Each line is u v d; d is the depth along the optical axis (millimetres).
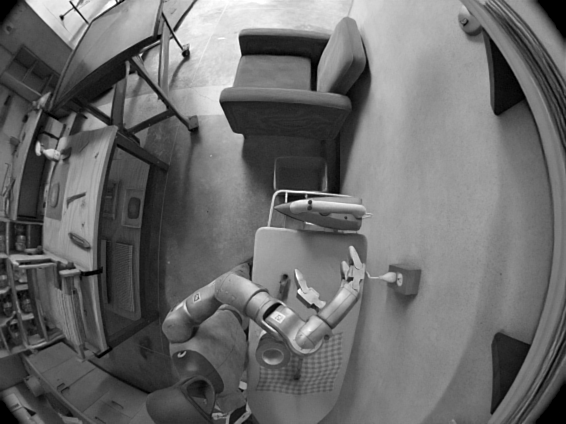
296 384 589
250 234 1525
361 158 1035
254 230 1528
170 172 1583
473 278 279
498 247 225
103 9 886
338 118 1095
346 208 530
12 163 862
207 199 1555
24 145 872
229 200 1553
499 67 113
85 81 597
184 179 1575
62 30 562
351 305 302
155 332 1438
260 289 354
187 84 1679
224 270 1499
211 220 1538
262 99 1011
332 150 1587
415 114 520
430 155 465
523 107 134
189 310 382
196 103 1650
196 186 1567
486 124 245
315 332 277
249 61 1219
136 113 1659
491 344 165
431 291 412
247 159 1585
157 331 1439
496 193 239
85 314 735
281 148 1592
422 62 422
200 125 1624
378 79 762
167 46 1213
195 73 1694
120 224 1341
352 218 596
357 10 842
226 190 1561
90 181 814
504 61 97
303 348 263
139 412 942
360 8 788
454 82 313
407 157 591
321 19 1784
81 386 833
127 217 1342
